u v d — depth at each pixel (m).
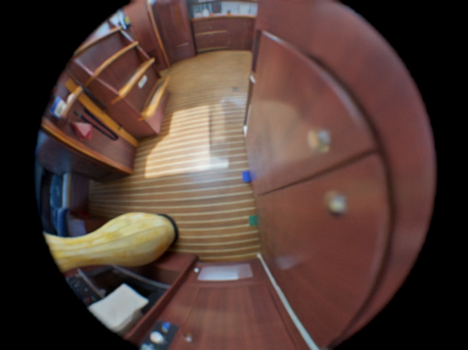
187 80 1.104
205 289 0.305
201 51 1.374
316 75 0.083
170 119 0.922
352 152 0.071
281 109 0.200
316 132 0.115
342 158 0.086
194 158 0.821
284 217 0.252
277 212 0.298
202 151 0.836
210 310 0.182
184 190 0.760
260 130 0.367
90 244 0.104
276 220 0.308
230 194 0.760
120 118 0.520
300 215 0.181
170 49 1.009
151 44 0.644
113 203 0.695
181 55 1.226
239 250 0.662
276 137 0.253
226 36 1.097
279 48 0.120
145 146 0.848
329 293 0.061
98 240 0.147
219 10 0.583
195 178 0.783
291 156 0.199
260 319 0.133
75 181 0.443
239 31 0.997
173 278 0.369
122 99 0.391
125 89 0.368
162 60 1.043
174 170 0.795
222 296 0.264
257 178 0.508
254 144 0.482
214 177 0.787
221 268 0.494
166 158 0.819
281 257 0.263
